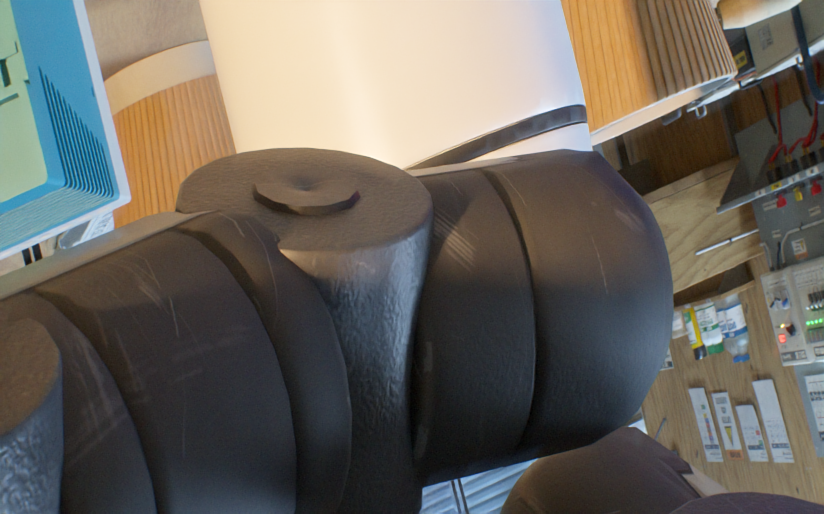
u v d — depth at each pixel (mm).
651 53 712
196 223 113
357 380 117
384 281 116
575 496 153
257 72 339
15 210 437
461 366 121
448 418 122
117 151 505
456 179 128
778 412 6676
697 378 7513
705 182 6274
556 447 132
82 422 94
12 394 89
